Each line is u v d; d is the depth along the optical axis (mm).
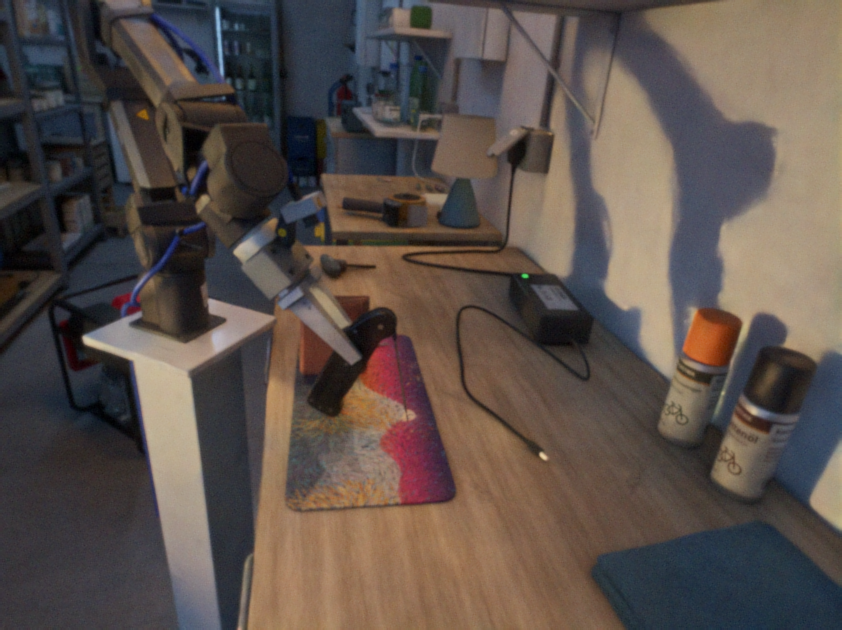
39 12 2940
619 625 430
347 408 660
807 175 570
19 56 2643
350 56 5354
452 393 713
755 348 640
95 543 1534
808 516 555
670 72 775
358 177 1918
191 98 533
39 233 3447
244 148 488
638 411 706
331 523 502
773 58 607
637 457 621
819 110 555
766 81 617
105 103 696
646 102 830
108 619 1337
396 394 695
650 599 438
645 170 836
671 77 773
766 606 441
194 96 534
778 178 604
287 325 854
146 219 657
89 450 1873
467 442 623
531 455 610
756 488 556
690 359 611
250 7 4827
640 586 449
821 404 560
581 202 1027
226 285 3237
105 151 3820
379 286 1025
